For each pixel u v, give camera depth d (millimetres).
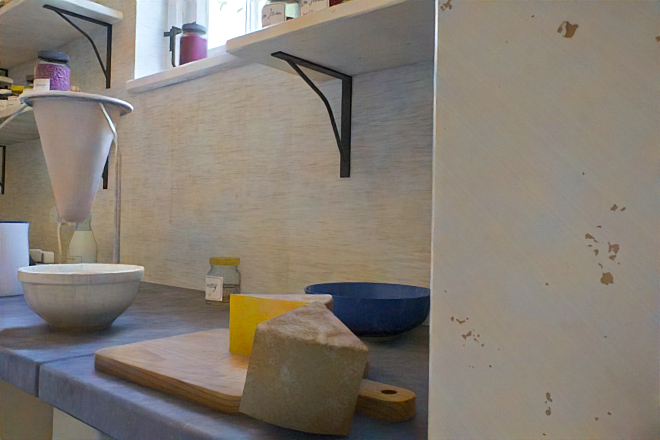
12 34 1685
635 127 156
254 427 425
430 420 195
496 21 183
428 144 896
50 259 1490
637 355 154
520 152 177
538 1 174
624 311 156
